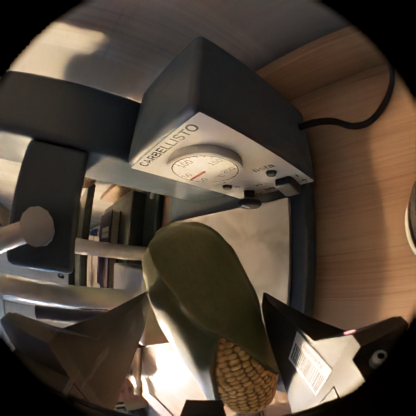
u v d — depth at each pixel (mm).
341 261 170
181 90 109
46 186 129
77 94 150
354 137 173
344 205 178
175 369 336
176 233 118
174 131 116
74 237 141
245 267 221
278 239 196
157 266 106
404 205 124
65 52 176
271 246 201
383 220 141
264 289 196
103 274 520
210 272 103
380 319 119
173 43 195
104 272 512
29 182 120
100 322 72
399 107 124
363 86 158
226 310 93
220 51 123
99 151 163
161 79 145
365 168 162
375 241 145
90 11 125
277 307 92
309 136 220
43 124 129
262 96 143
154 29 171
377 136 150
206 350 87
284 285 180
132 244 467
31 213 94
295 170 158
